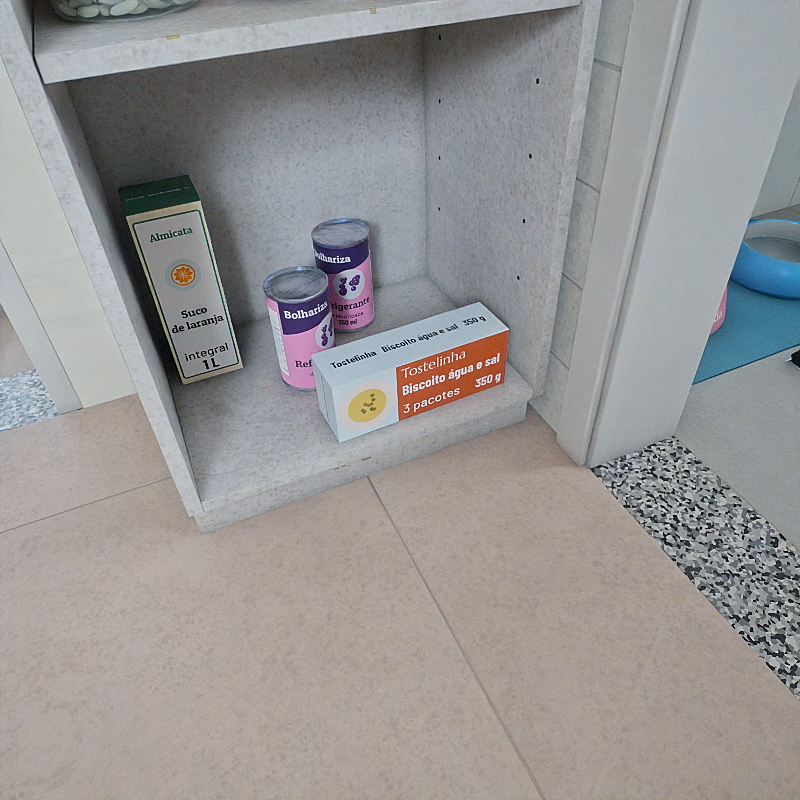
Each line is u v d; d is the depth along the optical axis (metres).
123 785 0.490
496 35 0.572
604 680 0.537
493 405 0.695
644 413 0.690
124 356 0.479
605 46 0.499
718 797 0.469
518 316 0.690
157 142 0.651
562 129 0.527
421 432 0.673
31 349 0.749
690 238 0.548
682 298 0.594
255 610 0.599
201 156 0.677
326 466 0.644
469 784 0.482
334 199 0.770
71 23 0.413
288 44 0.400
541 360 0.682
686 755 0.491
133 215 0.597
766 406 0.779
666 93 0.455
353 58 0.681
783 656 0.546
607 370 0.629
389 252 0.849
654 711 0.517
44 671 0.561
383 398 0.644
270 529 0.669
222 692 0.542
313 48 0.658
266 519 0.679
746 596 0.590
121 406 0.824
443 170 0.750
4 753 0.511
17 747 0.514
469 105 0.652
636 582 0.606
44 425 0.803
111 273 0.437
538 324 0.656
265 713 0.528
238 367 0.750
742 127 0.494
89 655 0.571
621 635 0.567
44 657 0.571
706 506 0.669
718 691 0.527
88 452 0.764
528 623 0.579
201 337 0.706
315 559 0.639
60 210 0.671
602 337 0.602
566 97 0.510
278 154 0.710
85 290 0.733
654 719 0.512
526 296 0.662
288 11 0.412
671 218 0.523
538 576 0.615
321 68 0.673
